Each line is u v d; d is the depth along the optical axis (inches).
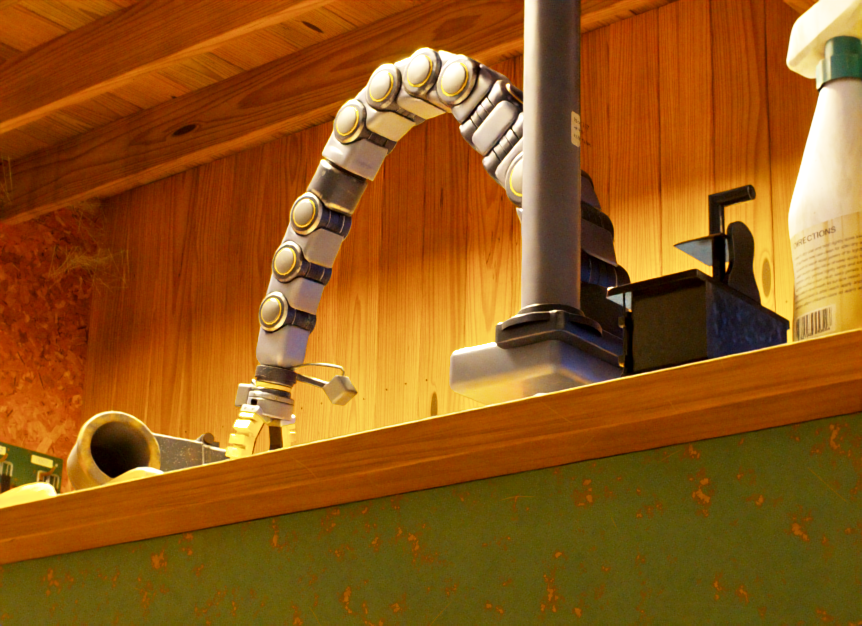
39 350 205.65
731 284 47.21
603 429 45.08
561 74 67.12
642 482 46.39
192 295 201.61
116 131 195.75
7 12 175.03
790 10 161.16
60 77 176.93
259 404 79.37
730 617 43.75
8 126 181.67
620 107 170.37
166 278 205.23
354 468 49.80
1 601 61.31
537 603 47.42
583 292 67.70
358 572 51.61
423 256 181.25
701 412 43.54
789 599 42.89
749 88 161.65
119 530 56.72
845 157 45.53
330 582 52.18
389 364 180.00
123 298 209.38
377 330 182.48
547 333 63.21
